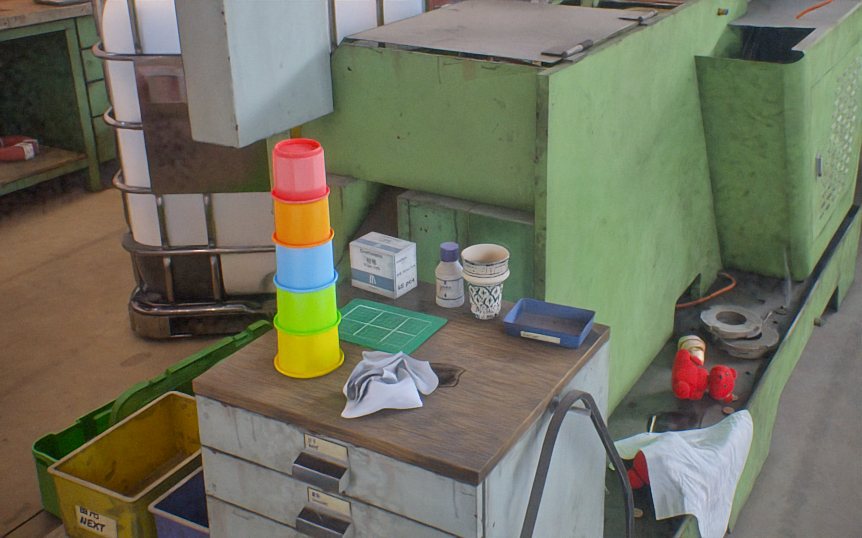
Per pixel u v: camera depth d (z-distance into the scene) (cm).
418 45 201.0
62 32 441.8
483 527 131.4
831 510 255.2
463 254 163.0
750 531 247.3
